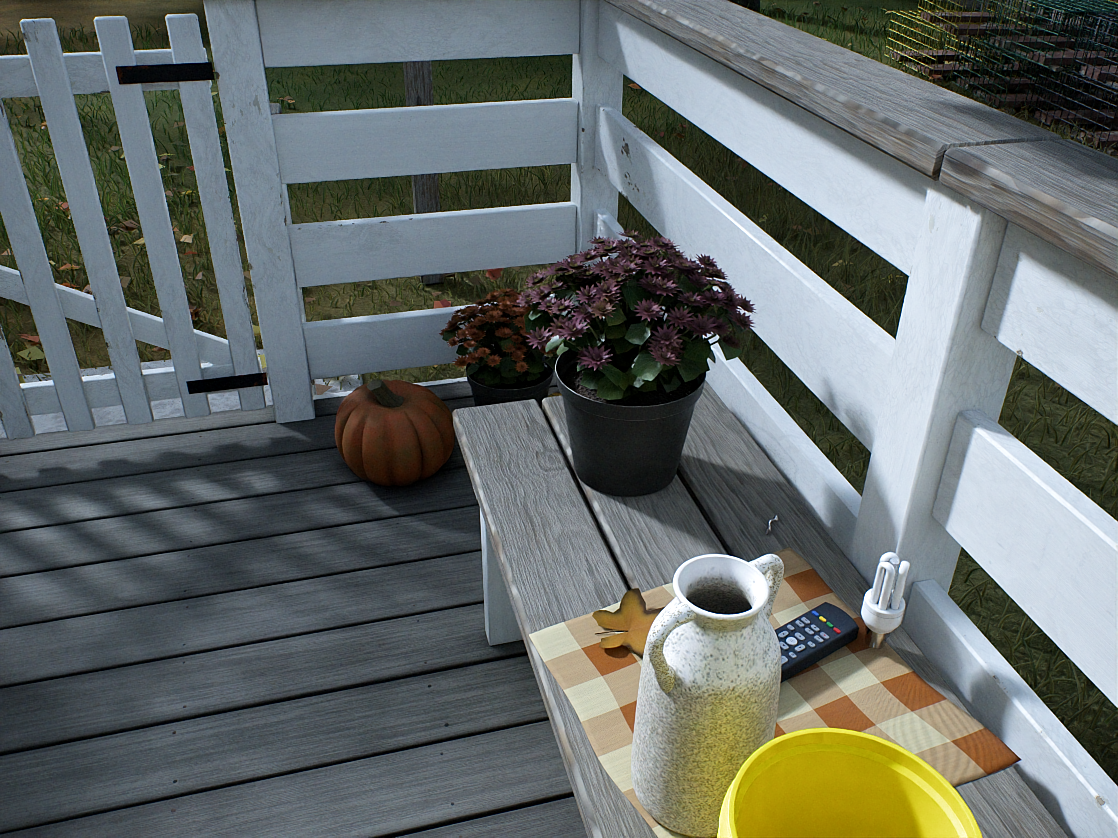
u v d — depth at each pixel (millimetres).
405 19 1932
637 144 1872
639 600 1125
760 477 1358
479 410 1501
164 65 1817
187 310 2074
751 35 1348
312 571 1842
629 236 1260
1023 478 938
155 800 1418
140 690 1589
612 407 1211
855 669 1054
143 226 1959
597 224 2203
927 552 1129
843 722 992
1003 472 965
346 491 2060
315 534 1936
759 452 1411
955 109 1019
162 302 2049
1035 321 893
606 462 1280
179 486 2068
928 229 981
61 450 2177
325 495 2047
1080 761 931
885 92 1078
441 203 5093
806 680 1039
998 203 841
